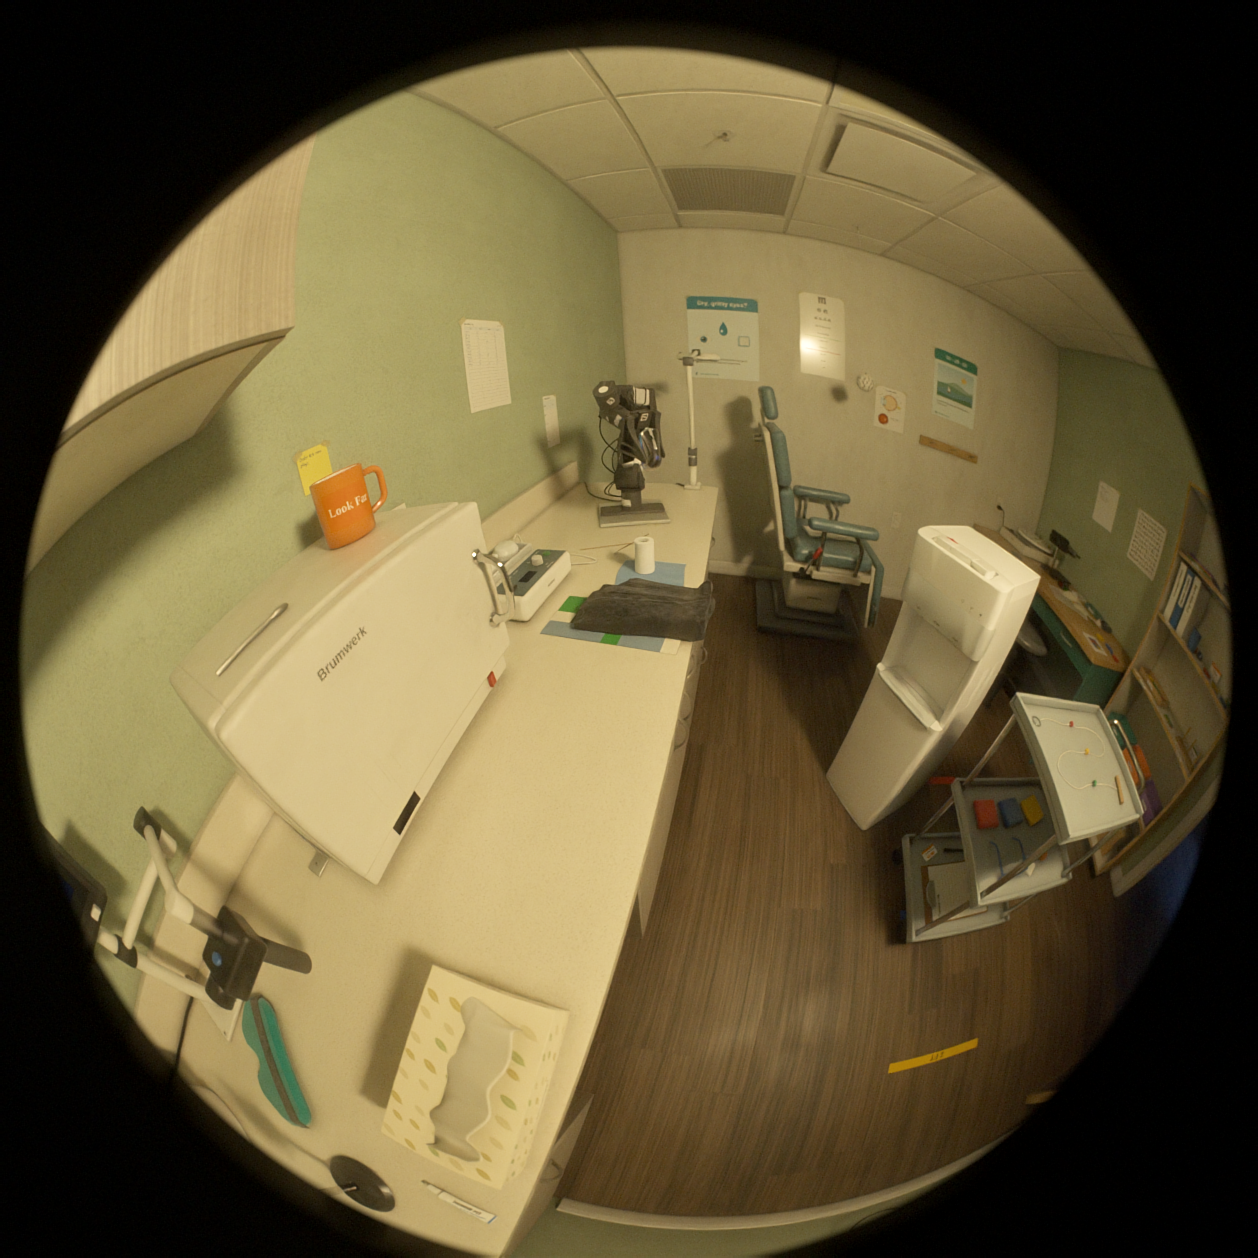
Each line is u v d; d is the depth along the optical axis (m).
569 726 0.565
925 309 1.097
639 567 0.884
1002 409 1.256
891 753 1.041
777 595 2.307
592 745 0.537
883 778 1.089
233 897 0.285
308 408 0.395
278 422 0.348
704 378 1.918
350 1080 0.147
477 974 0.297
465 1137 0.099
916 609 0.848
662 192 0.817
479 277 0.639
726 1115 0.509
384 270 0.376
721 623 2.279
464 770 0.509
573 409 1.421
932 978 0.692
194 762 0.285
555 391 1.239
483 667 0.544
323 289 0.283
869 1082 0.468
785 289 1.383
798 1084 0.550
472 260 0.580
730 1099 0.556
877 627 2.186
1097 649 0.787
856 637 2.037
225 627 0.290
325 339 0.355
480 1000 0.227
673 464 2.336
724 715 1.746
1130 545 0.611
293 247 0.080
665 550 0.990
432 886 0.374
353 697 0.313
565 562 0.869
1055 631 1.086
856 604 2.158
